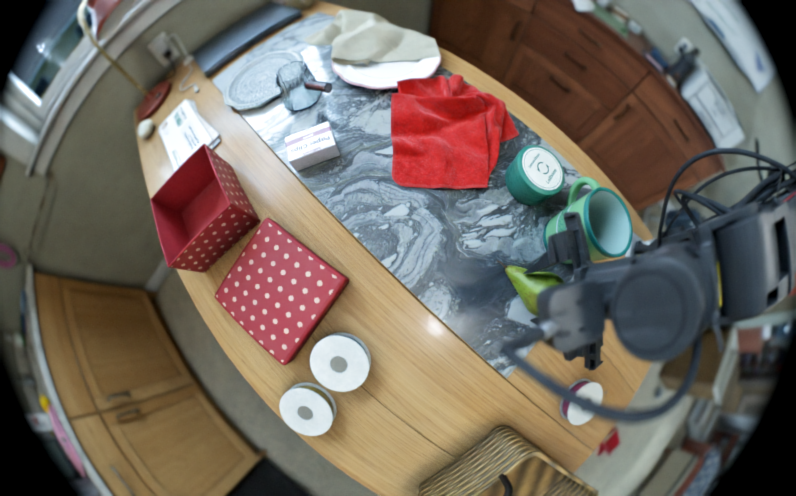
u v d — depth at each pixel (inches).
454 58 16.78
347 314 12.00
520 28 33.70
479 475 7.11
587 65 29.25
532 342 4.85
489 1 32.84
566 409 9.57
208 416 27.95
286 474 30.34
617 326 3.87
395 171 13.80
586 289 5.22
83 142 12.55
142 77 15.93
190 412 25.20
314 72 16.39
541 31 31.00
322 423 9.58
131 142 20.15
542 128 14.93
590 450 8.73
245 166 14.37
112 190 20.76
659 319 2.83
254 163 14.40
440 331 11.71
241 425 33.26
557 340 5.11
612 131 34.68
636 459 24.16
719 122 11.95
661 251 3.47
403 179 13.67
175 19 14.09
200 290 12.24
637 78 22.53
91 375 11.50
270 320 10.84
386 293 12.26
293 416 9.64
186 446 18.52
